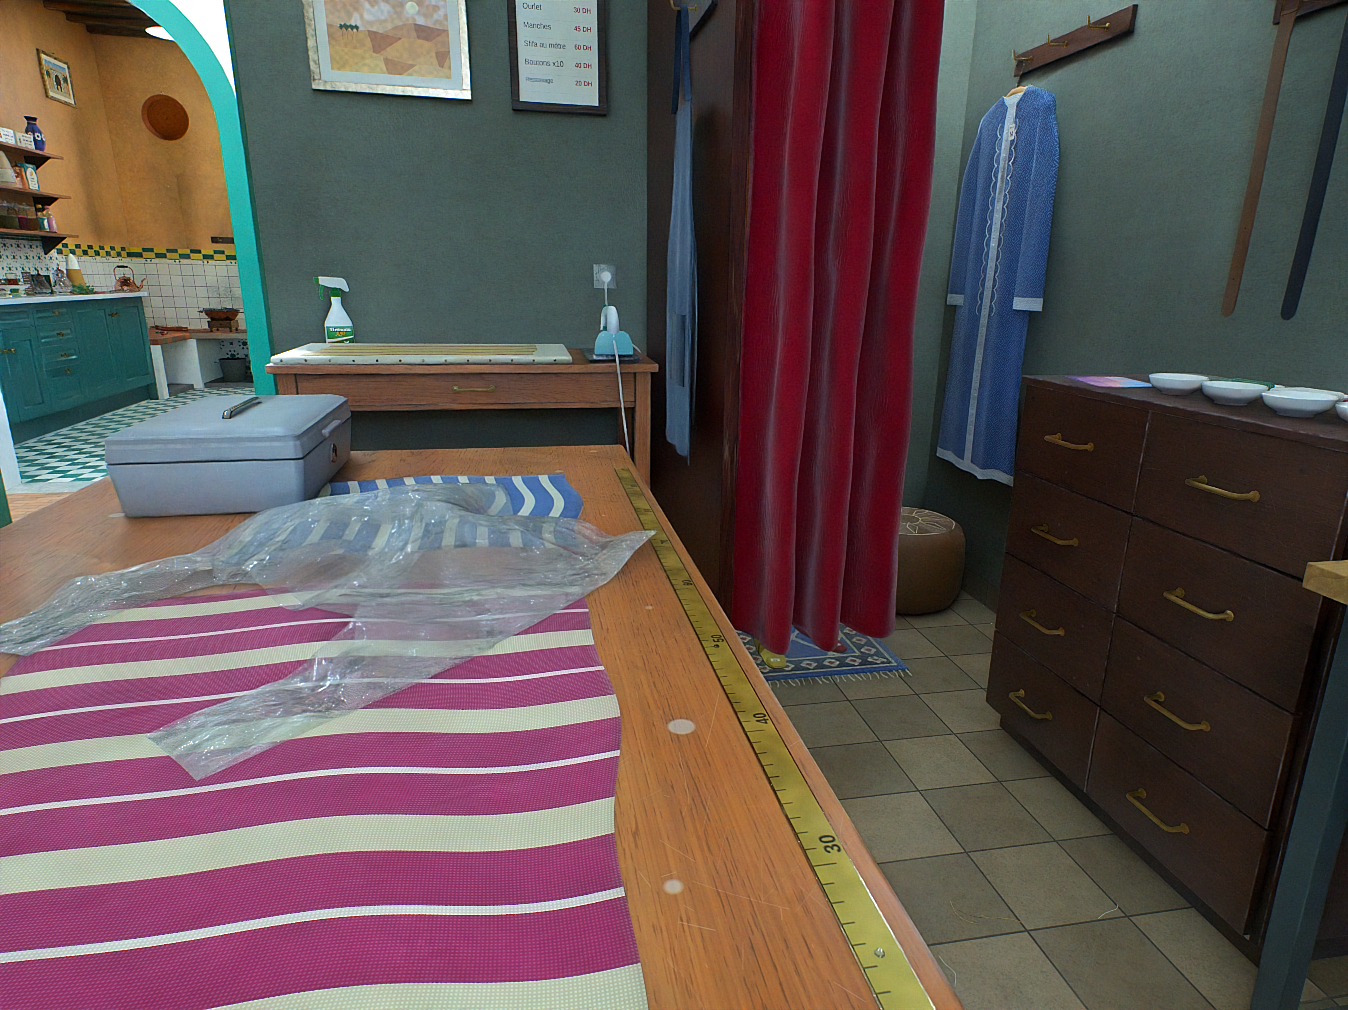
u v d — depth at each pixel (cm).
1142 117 206.5
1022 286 246.0
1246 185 178.4
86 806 36.1
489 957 28.3
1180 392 154.9
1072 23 230.7
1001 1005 128.9
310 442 81.0
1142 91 206.3
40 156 607.6
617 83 260.5
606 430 290.1
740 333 175.6
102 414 605.2
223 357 802.8
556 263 271.4
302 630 53.5
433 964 28.1
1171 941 142.2
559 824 35.0
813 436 193.7
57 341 540.3
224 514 78.2
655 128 250.5
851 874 32.3
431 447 279.5
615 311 236.6
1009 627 193.3
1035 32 246.7
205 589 60.1
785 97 169.4
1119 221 215.0
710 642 52.3
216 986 27.2
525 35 250.9
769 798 37.1
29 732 41.6
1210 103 186.8
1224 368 185.1
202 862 32.7
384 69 246.0
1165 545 145.7
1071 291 234.1
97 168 712.7
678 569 65.1
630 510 81.7
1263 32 173.8
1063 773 183.8
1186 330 195.0
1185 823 144.2
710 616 56.3
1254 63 175.9
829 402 182.7
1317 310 163.8
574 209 268.0
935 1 161.8
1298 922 114.3
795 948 29.0
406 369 221.7
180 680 46.9
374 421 273.4
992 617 274.3
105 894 31.1
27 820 35.2
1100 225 221.9
